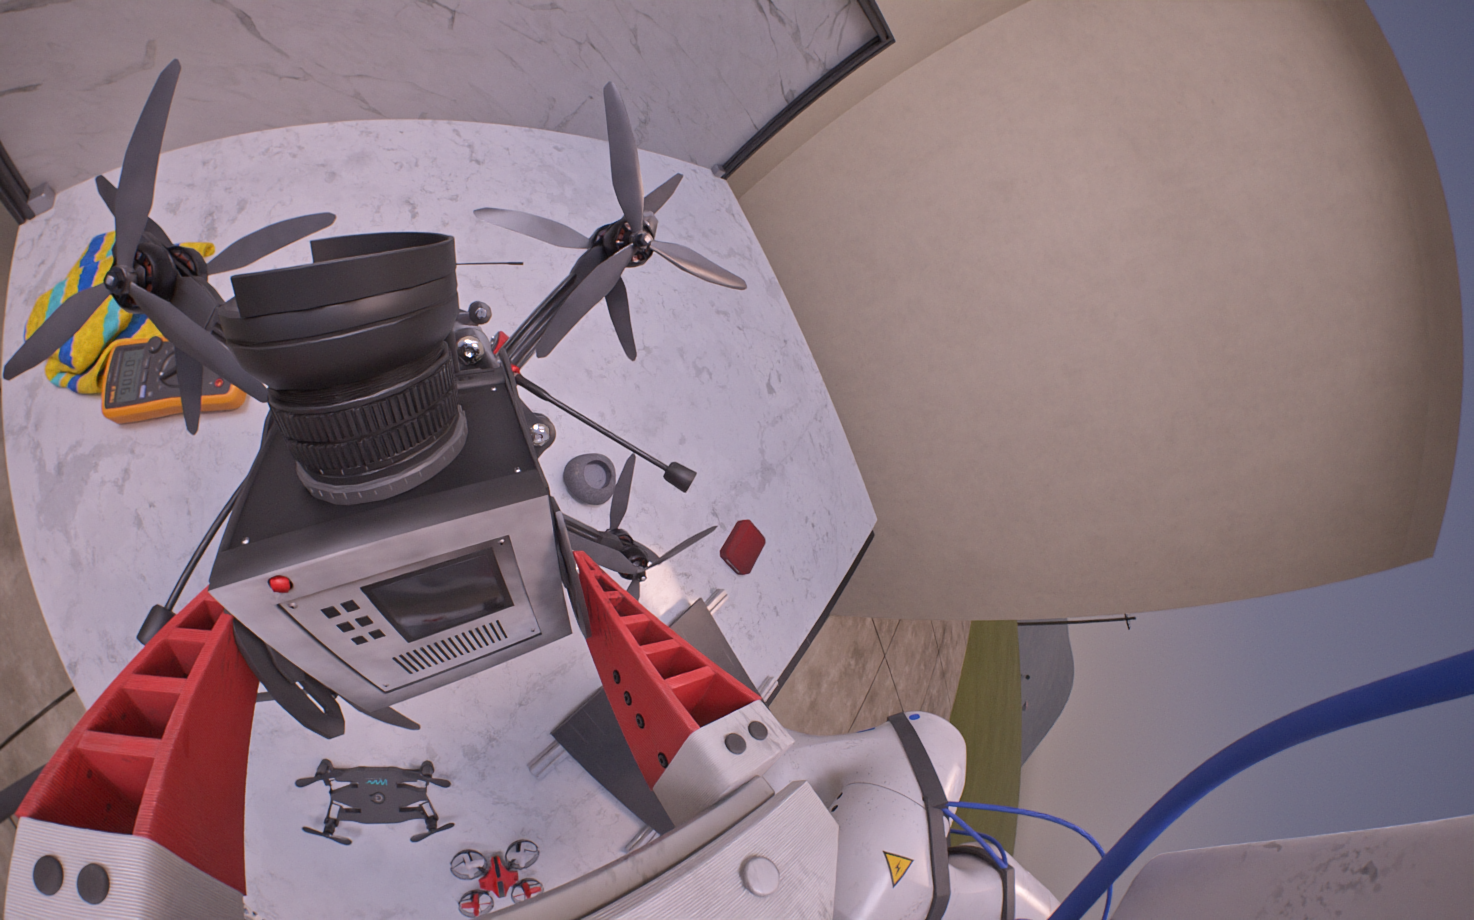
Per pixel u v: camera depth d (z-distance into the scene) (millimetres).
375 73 192
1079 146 565
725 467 670
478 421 74
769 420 797
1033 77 530
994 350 1007
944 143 795
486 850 251
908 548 1529
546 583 76
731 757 54
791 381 898
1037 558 1157
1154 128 396
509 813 288
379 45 161
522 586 72
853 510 1007
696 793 53
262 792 110
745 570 620
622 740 397
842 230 1137
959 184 837
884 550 1616
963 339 1058
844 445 1042
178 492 116
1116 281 676
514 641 82
